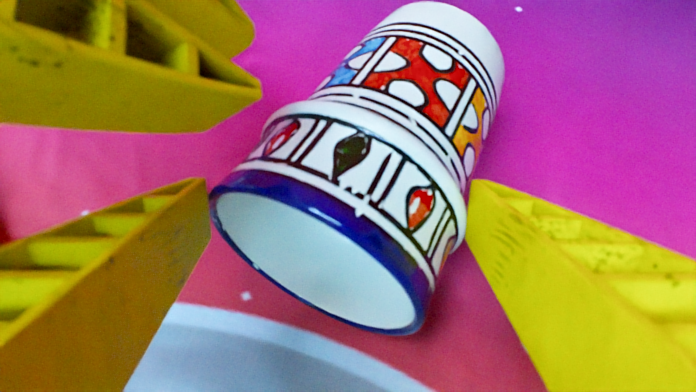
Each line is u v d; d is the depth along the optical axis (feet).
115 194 0.694
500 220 0.387
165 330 0.617
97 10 0.258
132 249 0.303
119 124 0.307
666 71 0.820
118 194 0.694
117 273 0.283
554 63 0.820
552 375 0.291
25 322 0.203
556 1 0.881
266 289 0.643
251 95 0.343
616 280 0.253
